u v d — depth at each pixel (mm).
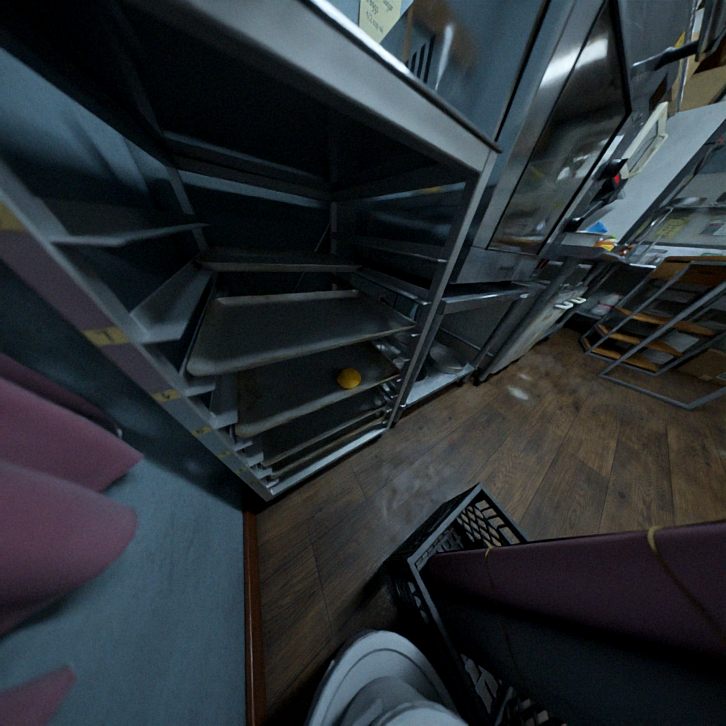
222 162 458
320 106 202
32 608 111
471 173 256
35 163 211
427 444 830
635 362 1668
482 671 392
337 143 282
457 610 364
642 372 1640
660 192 1330
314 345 339
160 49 156
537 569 230
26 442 128
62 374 181
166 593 225
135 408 254
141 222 225
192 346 270
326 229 729
